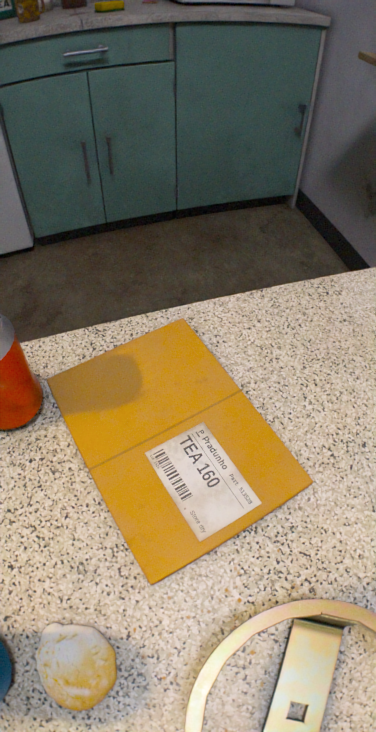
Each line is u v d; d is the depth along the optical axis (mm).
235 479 339
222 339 442
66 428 373
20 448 358
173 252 1696
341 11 1178
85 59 1153
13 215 1511
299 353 433
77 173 1473
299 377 414
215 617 277
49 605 276
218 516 319
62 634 254
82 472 347
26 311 1480
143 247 1715
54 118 1277
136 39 1151
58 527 316
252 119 1511
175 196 1690
